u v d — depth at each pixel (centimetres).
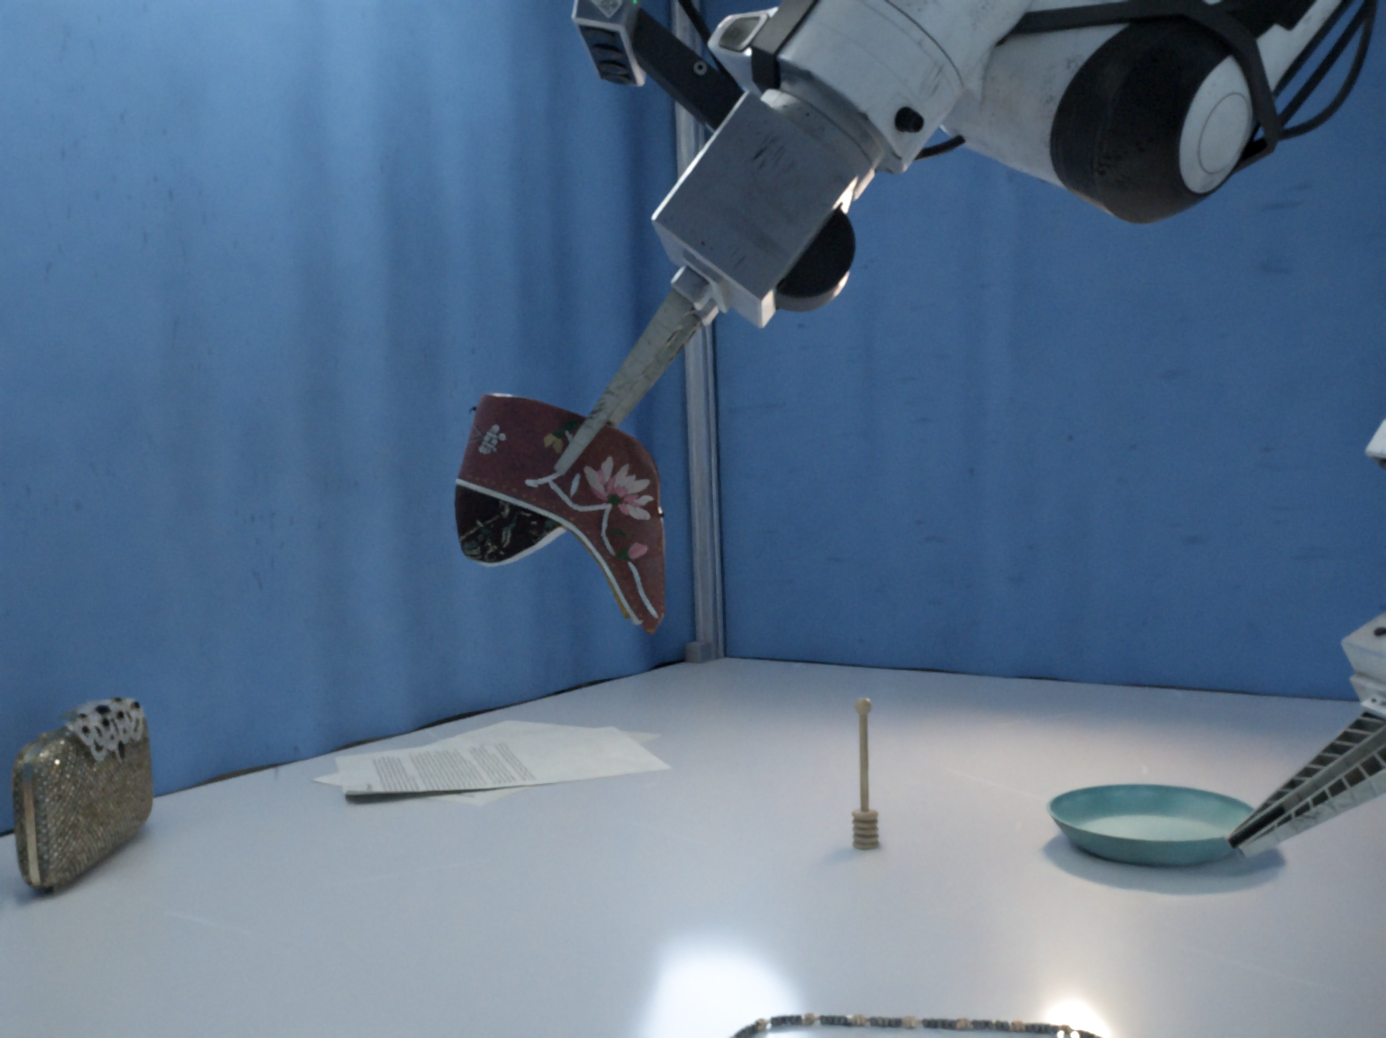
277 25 126.1
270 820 105.8
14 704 105.9
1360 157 132.7
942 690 151.9
